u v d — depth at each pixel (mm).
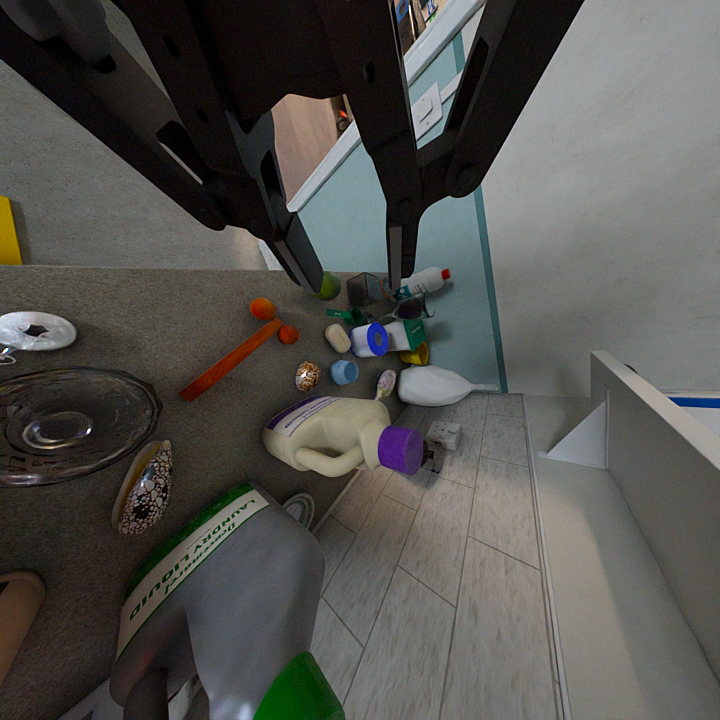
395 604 284
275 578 174
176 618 170
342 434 282
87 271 224
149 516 217
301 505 396
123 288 244
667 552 234
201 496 284
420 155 62
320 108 1812
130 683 156
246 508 257
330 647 263
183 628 172
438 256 679
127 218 817
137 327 250
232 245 1124
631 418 280
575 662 211
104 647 211
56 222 686
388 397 708
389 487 475
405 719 203
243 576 178
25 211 643
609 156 415
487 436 541
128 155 57
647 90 366
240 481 324
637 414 264
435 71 517
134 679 157
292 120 1544
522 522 334
